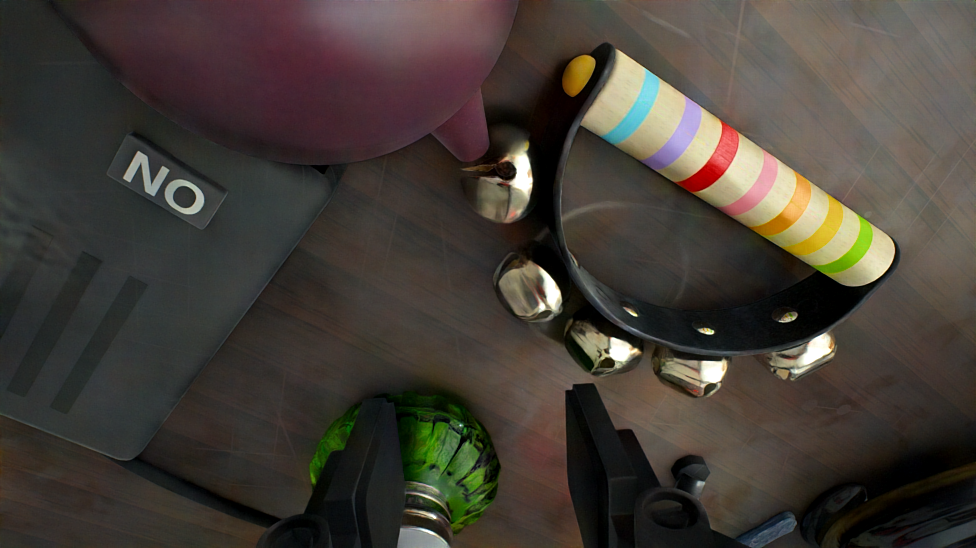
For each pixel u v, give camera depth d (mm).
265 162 131
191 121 93
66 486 239
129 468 228
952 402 256
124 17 77
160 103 91
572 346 194
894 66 171
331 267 192
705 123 152
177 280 146
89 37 84
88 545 261
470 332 212
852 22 163
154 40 78
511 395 232
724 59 165
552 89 166
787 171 165
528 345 218
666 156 154
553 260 173
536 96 167
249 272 146
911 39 167
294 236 143
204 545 268
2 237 136
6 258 139
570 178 182
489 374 224
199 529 262
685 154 153
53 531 254
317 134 94
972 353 240
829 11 160
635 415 244
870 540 256
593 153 178
